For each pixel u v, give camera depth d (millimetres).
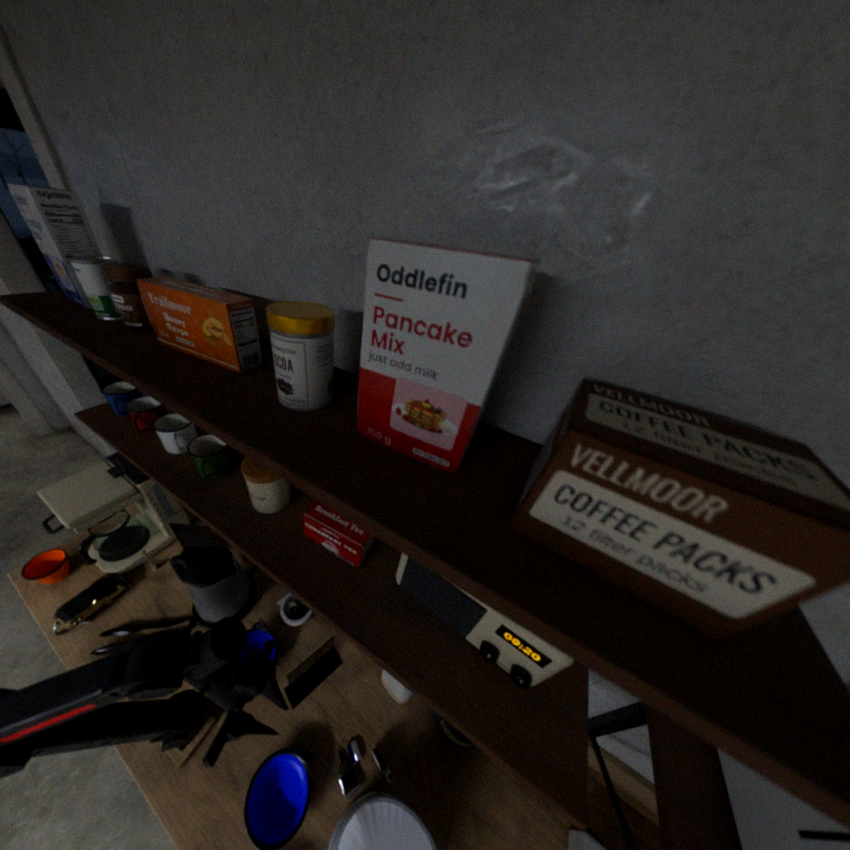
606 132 242
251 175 439
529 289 238
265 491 598
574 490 224
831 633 325
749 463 192
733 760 393
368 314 279
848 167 195
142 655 410
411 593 501
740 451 203
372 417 344
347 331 483
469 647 475
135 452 755
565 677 455
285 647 823
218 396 411
